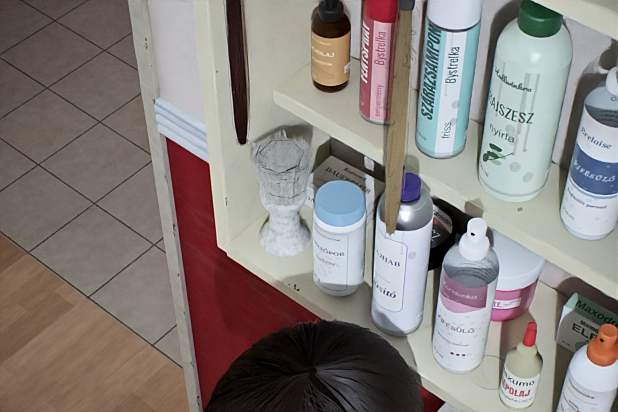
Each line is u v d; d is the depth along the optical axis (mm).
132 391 2356
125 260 2594
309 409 961
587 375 973
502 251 1121
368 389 982
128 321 2477
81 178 2771
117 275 2565
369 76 1074
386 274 1082
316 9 1141
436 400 1481
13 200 2724
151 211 2695
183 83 1444
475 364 1102
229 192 1184
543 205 1040
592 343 969
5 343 2441
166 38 1409
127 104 2949
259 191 1182
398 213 961
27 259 2599
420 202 1026
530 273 1104
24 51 3097
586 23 747
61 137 2868
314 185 1247
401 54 832
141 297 2522
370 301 1176
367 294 1183
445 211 1211
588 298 1160
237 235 1241
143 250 2614
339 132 1117
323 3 1086
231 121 1122
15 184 2759
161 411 2323
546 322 1156
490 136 1000
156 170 1613
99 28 3160
